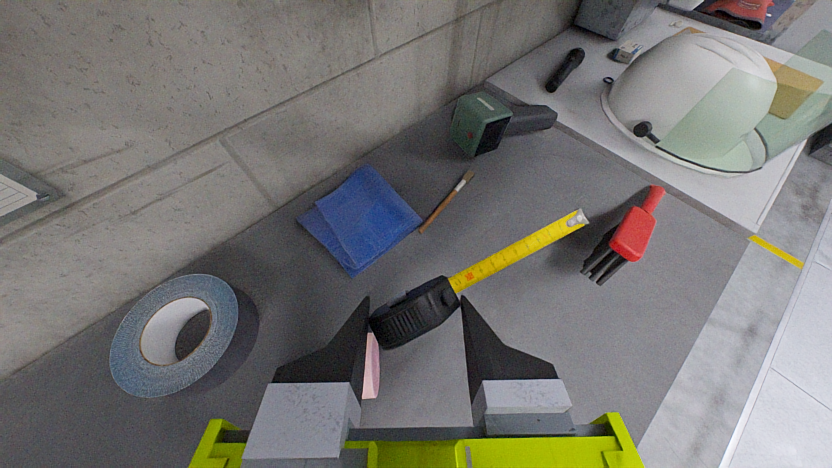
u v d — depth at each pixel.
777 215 1.479
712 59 0.447
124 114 0.264
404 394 0.332
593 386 0.336
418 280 0.403
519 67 0.670
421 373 0.343
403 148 0.535
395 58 0.438
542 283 0.401
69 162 0.260
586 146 0.538
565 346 0.359
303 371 0.131
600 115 0.583
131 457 0.302
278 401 0.119
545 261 0.418
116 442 0.309
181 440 0.310
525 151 0.531
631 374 0.342
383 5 0.369
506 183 0.492
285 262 0.417
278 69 0.332
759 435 1.002
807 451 0.979
